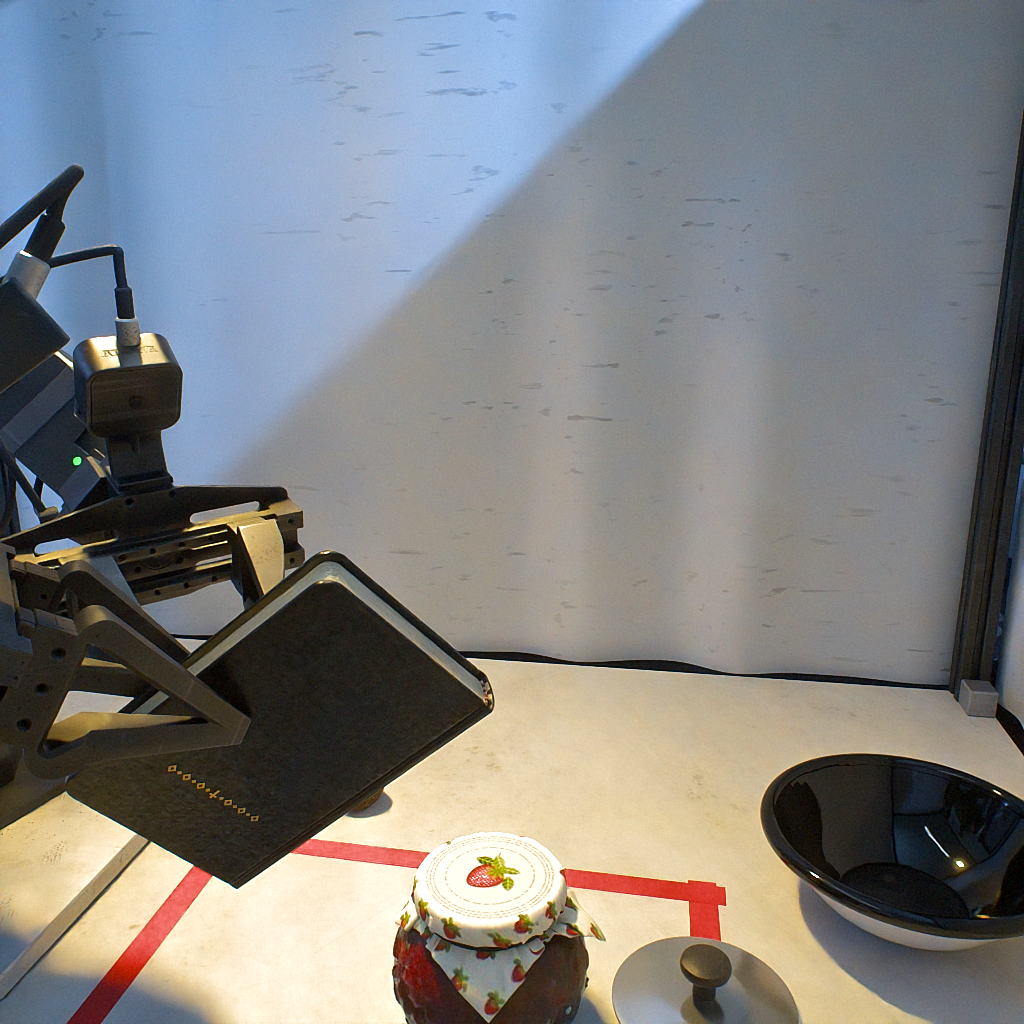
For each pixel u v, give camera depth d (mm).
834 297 890
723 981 518
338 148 934
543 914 483
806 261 881
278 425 1024
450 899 491
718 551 972
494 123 904
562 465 978
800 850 647
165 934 601
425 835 707
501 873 512
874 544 947
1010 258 832
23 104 983
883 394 909
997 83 821
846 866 664
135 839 680
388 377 978
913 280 878
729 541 963
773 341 902
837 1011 537
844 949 587
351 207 944
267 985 558
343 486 1024
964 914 616
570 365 949
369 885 649
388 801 753
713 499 963
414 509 1011
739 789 770
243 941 595
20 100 982
